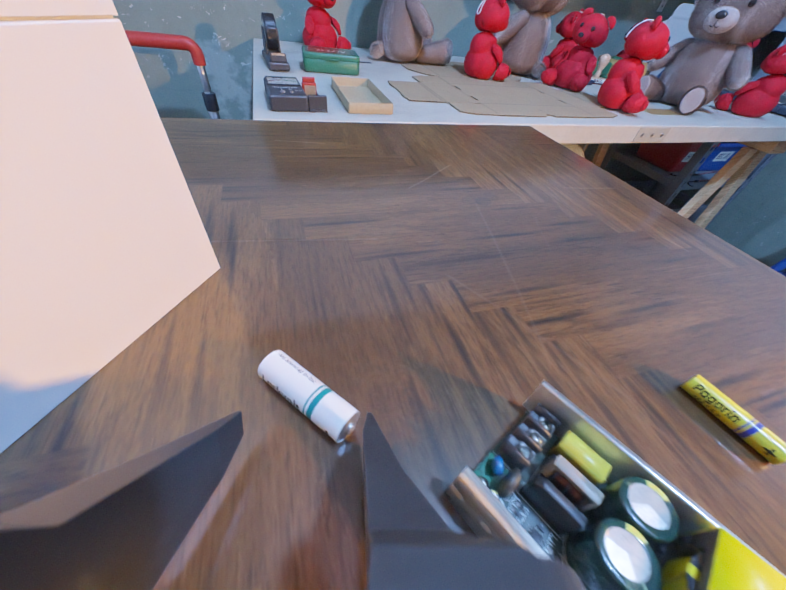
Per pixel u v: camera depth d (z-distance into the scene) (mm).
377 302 188
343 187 287
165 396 135
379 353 163
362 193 283
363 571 102
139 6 793
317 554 104
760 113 809
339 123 411
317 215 249
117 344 145
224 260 200
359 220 251
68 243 115
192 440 94
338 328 171
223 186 265
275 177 286
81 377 134
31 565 57
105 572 69
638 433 147
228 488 114
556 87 848
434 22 998
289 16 887
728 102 834
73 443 119
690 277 243
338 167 316
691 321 207
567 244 259
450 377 157
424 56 842
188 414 131
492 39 747
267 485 116
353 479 121
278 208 250
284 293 186
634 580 90
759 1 656
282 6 869
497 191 316
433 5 968
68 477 112
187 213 160
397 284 202
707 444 147
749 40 706
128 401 132
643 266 247
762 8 659
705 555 95
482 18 722
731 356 188
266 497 114
